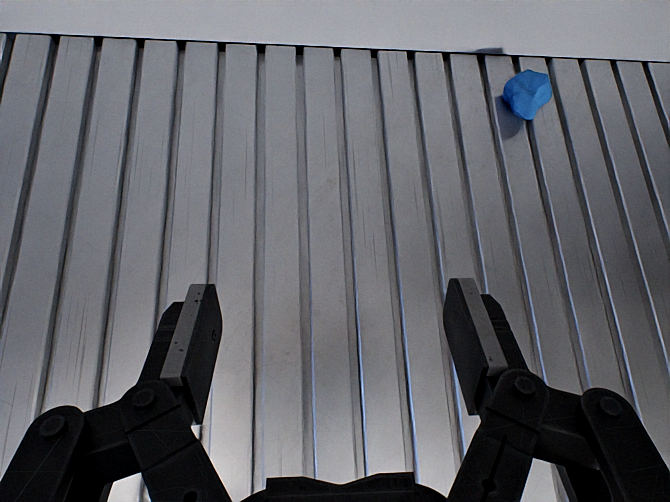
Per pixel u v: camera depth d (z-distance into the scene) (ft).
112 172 1.382
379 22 1.542
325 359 1.273
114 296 1.302
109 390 1.184
